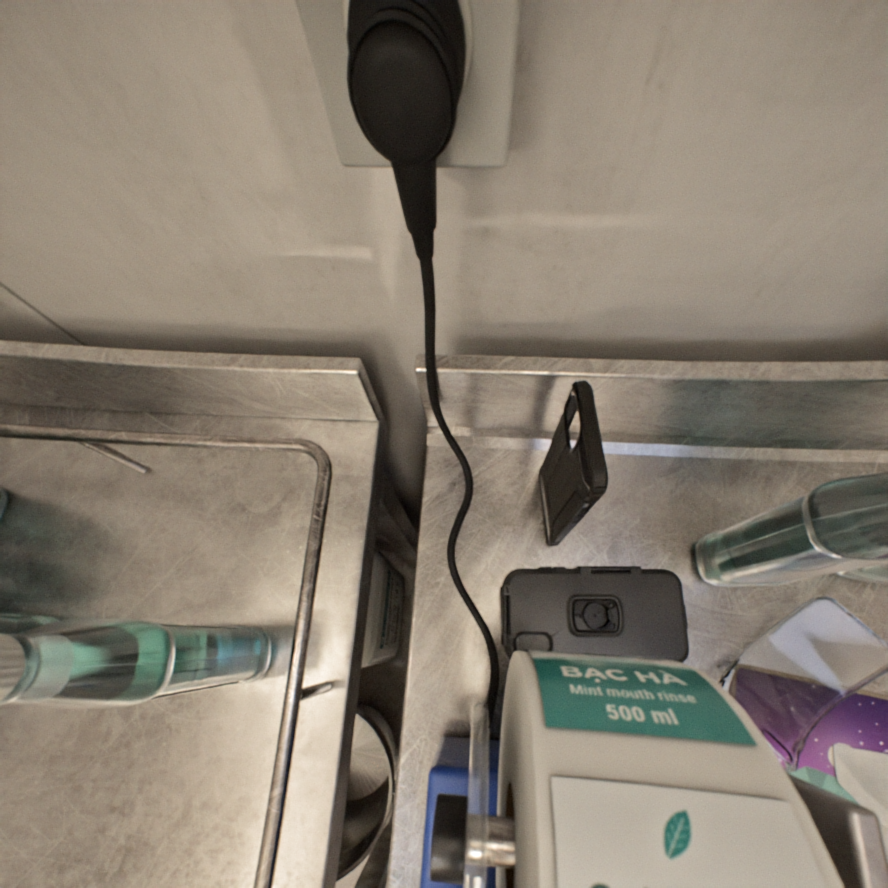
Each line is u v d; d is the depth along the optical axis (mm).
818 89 213
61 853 348
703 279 310
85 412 439
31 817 355
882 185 252
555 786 105
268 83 222
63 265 345
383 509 568
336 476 410
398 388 472
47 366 370
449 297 341
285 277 333
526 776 123
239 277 337
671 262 298
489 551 386
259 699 367
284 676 370
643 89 213
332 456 415
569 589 358
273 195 273
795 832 99
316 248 306
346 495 405
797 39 198
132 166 267
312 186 265
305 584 310
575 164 244
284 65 215
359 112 161
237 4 198
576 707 124
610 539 383
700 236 280
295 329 390
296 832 342
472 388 337
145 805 353
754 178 248
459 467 406
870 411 335
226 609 386
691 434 383
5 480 425
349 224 287
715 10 190
